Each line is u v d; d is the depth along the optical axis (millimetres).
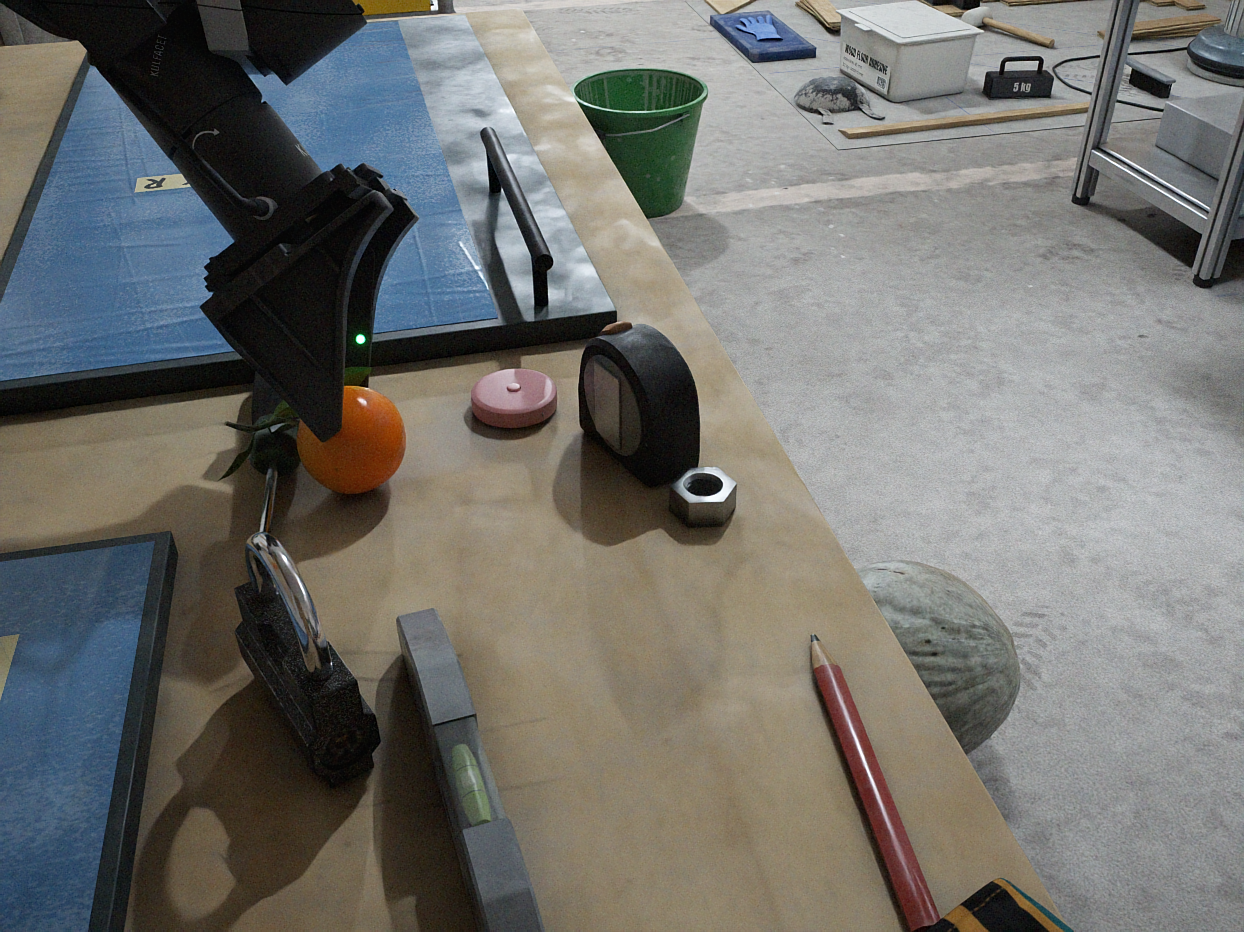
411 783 474
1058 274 2506
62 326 745
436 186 920
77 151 989
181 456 660
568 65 3697
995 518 1839
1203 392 2125
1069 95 3408
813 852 445
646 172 2667
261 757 486
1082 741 1476
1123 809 1393
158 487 637
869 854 444
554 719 500
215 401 705
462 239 842
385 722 500
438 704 449
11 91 1174
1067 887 1309
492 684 517
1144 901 1294
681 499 600
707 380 719
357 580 574
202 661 531
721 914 425
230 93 574
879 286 2471
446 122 1036
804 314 2377
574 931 420
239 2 552
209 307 555
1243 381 2154
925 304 2405
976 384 2156
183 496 630
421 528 606
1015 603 1682
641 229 895
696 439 626
